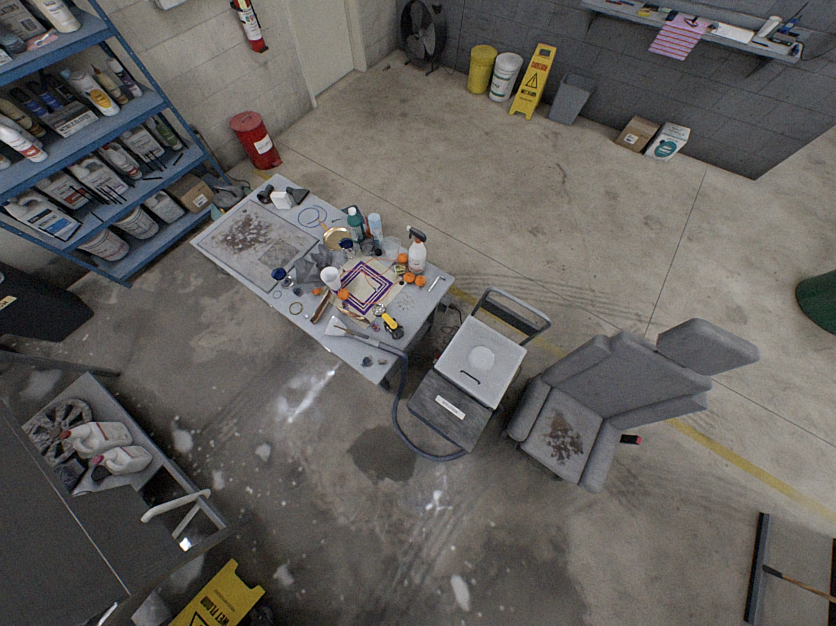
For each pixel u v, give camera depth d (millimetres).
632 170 2835
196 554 1193
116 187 2004
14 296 1759
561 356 2036
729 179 2770
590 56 2776
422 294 1368
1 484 918
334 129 3148
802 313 2163
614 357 1281
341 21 3157
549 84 3148
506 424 1817
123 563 1034
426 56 3710
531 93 3007
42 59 1395
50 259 2130
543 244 2458
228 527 1432
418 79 3552
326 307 1343
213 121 2525
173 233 2394
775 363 2003
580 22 2640
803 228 2508
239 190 1976
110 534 1091
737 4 2090
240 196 1957
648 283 2285
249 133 2520
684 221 2553
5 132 1469
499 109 3277
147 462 1558
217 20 2176
